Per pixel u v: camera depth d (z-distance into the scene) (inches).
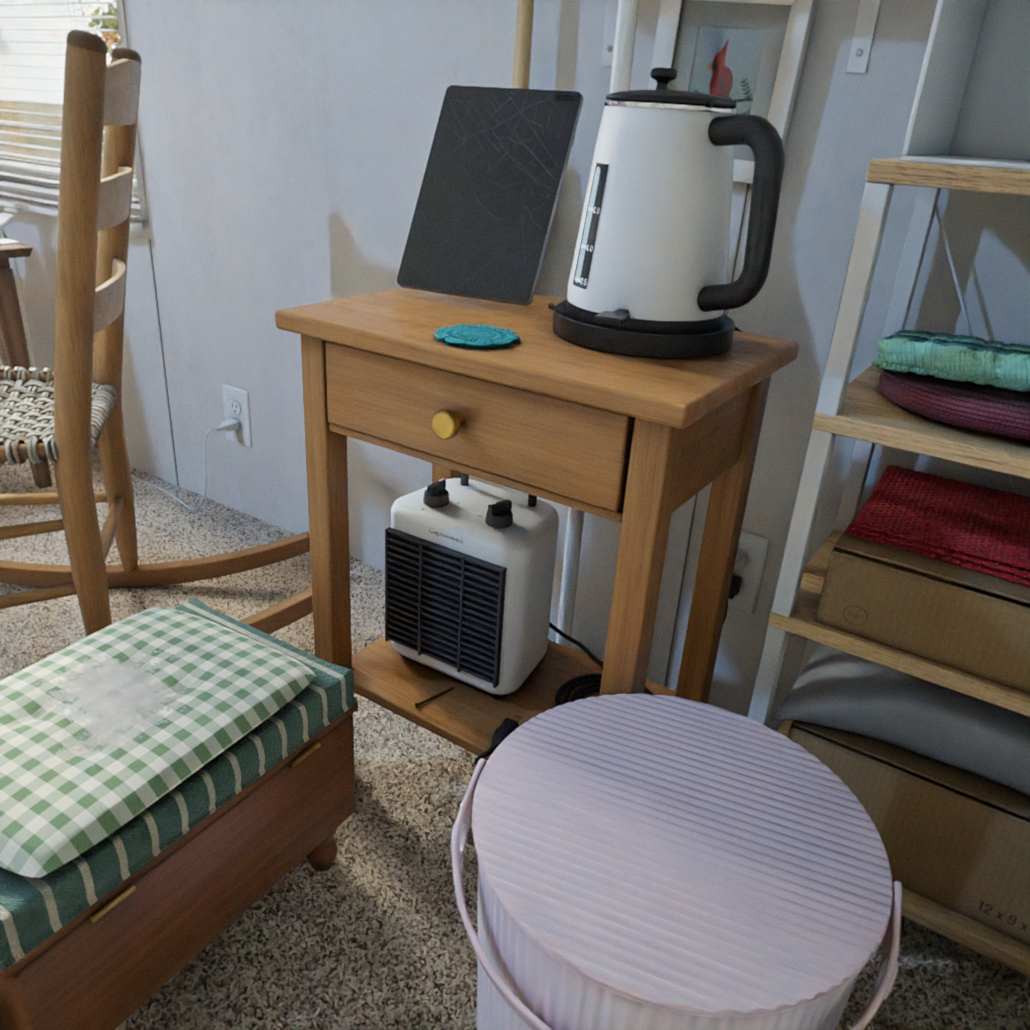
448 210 38.41
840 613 33.95
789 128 39.62
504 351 30.68
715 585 38.49
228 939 36.17
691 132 28.78
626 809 26.11
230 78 57.89
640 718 30.15
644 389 27.32
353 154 54.18
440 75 48.88
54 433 43.41
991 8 33.00
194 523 70.90
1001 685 31.37
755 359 31.74
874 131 37.75
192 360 70.25
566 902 22.95
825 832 25.72
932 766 35.22
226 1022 32.77
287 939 36.26
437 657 41.41
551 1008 22.84
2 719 30.21
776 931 22.44
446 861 40.50
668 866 24.28
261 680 33.20
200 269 66.00
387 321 33.92
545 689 42.15
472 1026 33.15
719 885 23.78
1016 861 33.77
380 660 43.57
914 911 36.10
